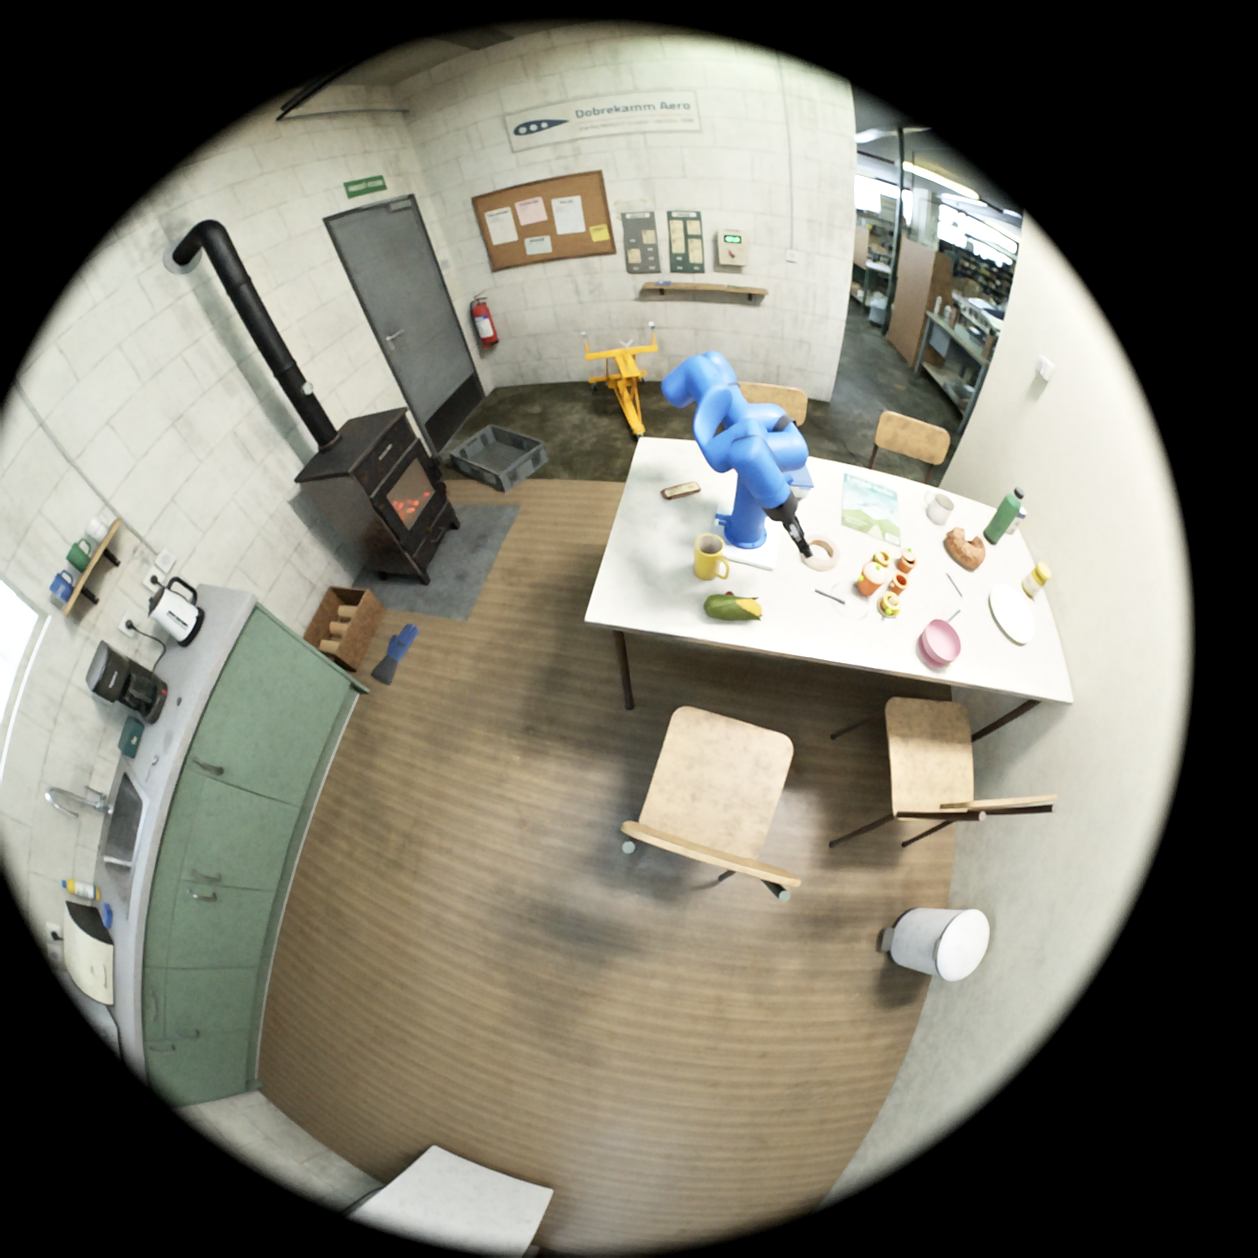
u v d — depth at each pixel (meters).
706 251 1.866
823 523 1.039
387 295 1.869
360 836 1.538
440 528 2.165
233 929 1.013
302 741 1.497
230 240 0.633
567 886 1.335
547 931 1.256
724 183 1.353
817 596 0.927
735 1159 0.555
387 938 1.290
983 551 0.808
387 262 1.730
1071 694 0.582
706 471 1.218
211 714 1.051
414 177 1.478
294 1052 0.947
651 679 1.695
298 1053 0.947
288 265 1.141
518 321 2.735
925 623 0.825
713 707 1.584
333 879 1.443
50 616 0.615
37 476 0.419
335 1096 0.825
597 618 1.007
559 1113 0.822
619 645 1.179
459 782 1.607
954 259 3.588
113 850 0.753
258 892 1.190
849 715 1.442
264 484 1.569
